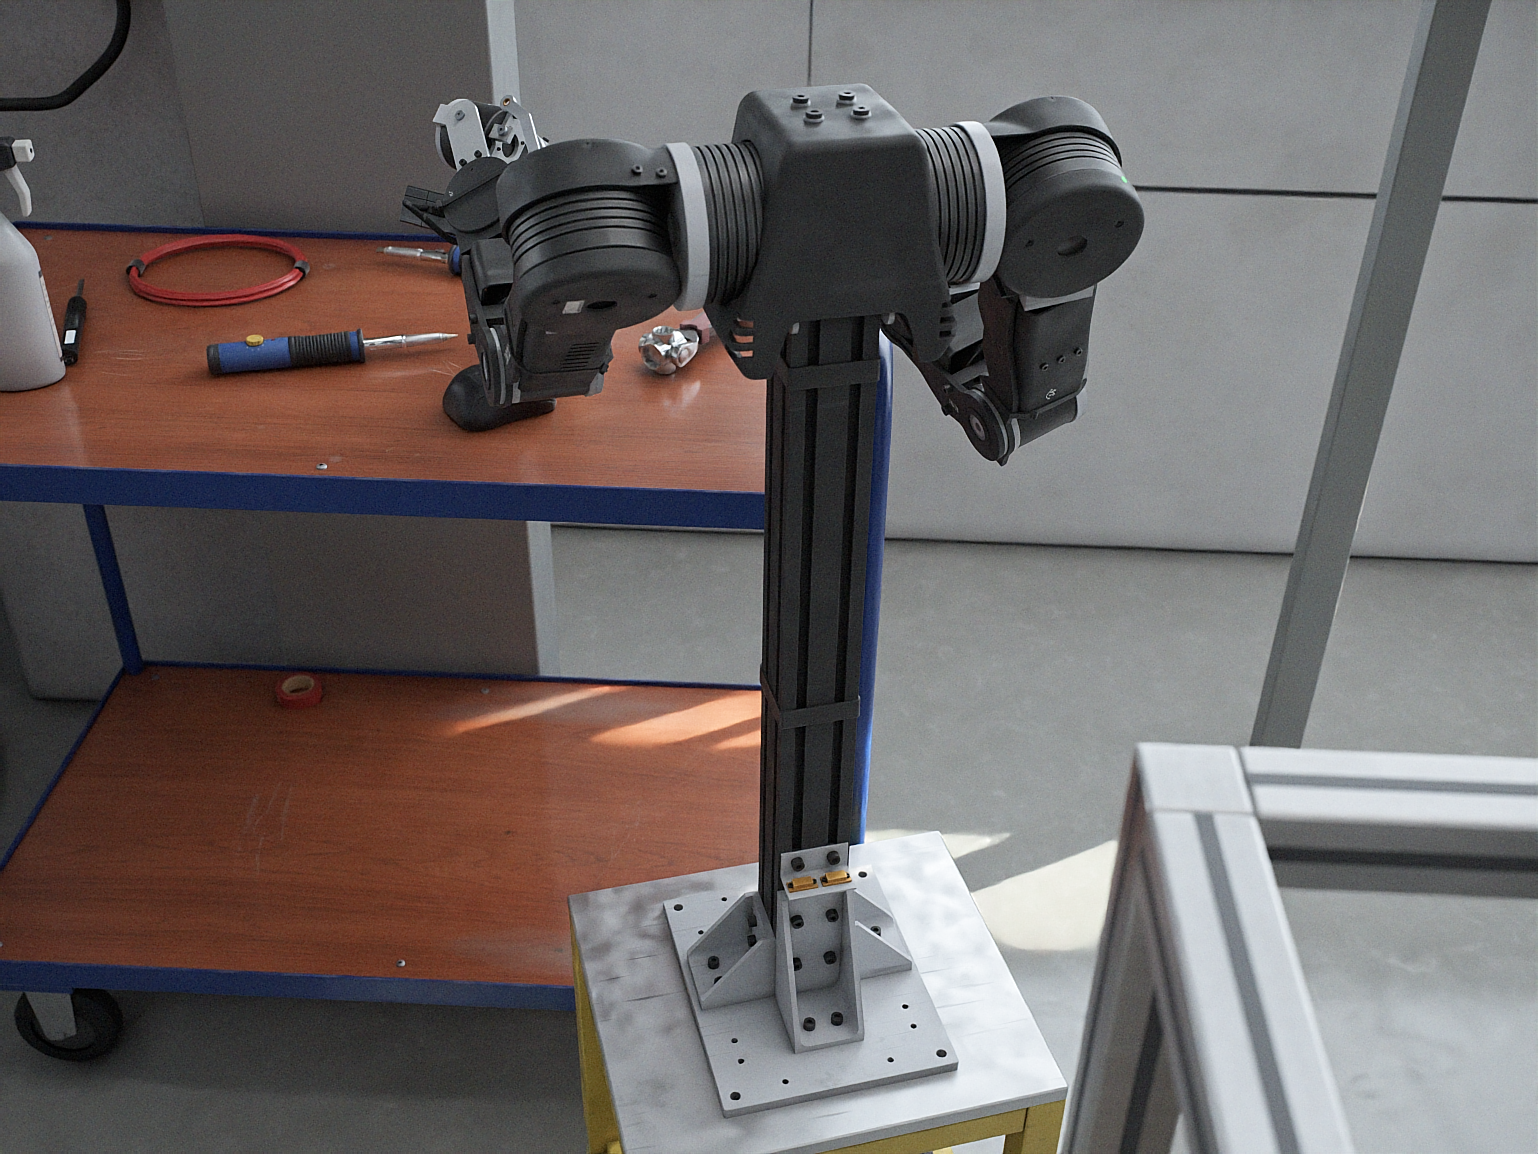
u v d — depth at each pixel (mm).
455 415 1506
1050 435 2771
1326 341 2652
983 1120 1337
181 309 1711
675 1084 1335
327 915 1857
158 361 1611
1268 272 2590
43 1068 1919
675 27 2418
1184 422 2746
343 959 1802
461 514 1431
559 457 1466
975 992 1422
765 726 1296
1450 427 2728
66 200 2029
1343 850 619
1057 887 2194
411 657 2216
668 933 1473
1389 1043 1982
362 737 2119
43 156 1998
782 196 972
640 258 966
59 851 1935
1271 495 2817
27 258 1498
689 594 2755
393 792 2031
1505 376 2672
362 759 2082
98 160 1998
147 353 1625
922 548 2886
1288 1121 496
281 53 1764
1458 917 2160
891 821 2296
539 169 969
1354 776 629
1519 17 2356
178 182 2009
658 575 2801
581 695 2199
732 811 2013
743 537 2906
